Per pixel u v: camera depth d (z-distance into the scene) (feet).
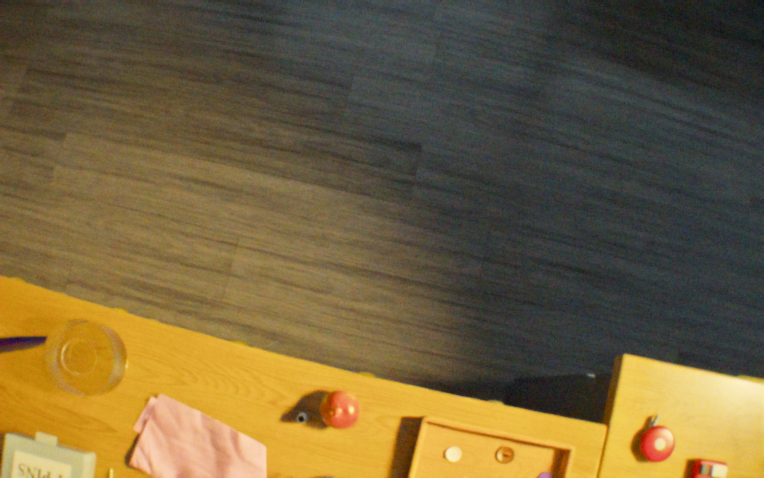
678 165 5.994
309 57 6.137
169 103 6.030
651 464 2.734
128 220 5.803
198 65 6.110
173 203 5.839
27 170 5.885
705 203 5.925
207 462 2.405
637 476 2.723
